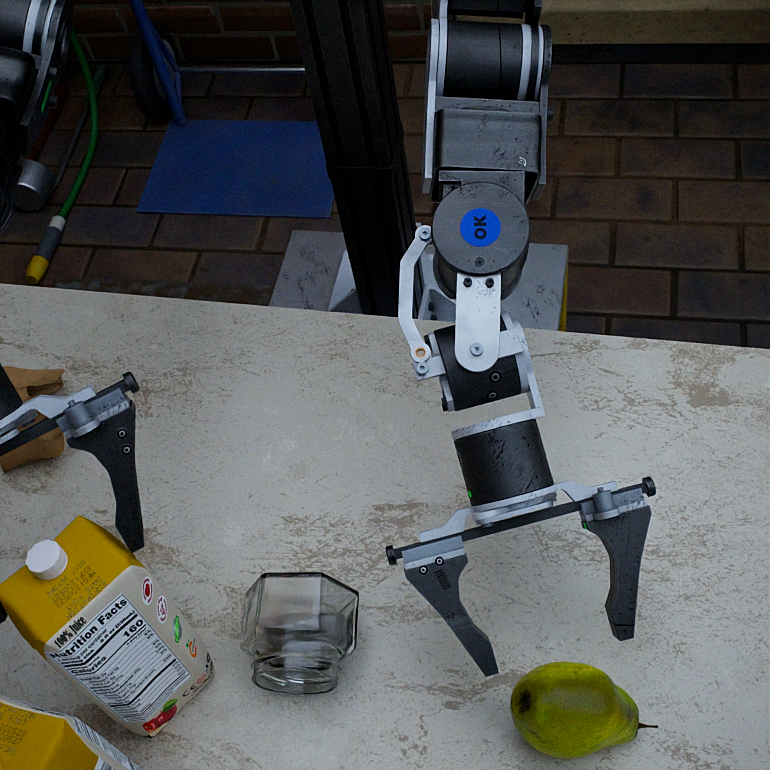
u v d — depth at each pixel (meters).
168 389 0.903
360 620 0.760
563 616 0.740
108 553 0.600
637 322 1.795
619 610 0.658
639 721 0.692
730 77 2.103
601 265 1.881
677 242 1.882
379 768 0.699
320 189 2.073
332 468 0.835
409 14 2.162
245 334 0.926
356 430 0.853
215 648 0.763
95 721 0.744
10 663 0.779
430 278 1.224
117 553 0.600
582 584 0.752
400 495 0.813
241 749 0.719
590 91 2.135
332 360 0.896
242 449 0.858
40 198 2.111
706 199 1.929
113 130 2.281
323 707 0.727
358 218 1.027
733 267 1.833
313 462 0.841
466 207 0.667
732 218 1.895
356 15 0.825
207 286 1.963
